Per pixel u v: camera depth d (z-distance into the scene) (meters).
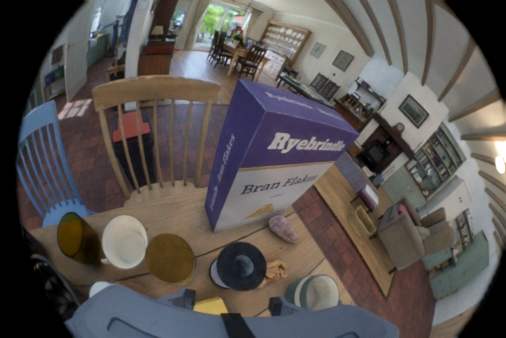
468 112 0.583
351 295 1.010
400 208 1.516
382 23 1.038
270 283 0.263
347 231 1.541
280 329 0.063
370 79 2.877
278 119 0.114
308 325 0.066
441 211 1.099
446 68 0.582
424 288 1.402
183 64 2.905
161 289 0.172
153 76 0.302
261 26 4.806
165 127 1.382
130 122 0.629
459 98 0.698
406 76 1.871
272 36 4.685
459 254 1.101
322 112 0.175
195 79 0.376
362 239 1.562
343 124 0.191
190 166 1.238
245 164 0.145
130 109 1.286
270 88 0.146
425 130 1.904
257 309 0.217
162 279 0.120
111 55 1.877
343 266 1.208
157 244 0.142
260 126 0.112
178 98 0.401
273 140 0.133
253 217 0.306
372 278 1.217
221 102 2.192
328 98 3.890
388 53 1.857
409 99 2.014
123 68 0.960
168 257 0.140
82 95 0.939
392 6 0.465
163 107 1.568
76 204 0.283
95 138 0.856
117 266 0.124
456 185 1.338
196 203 0.310
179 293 0.094
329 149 0.201
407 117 2.175
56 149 0.455
